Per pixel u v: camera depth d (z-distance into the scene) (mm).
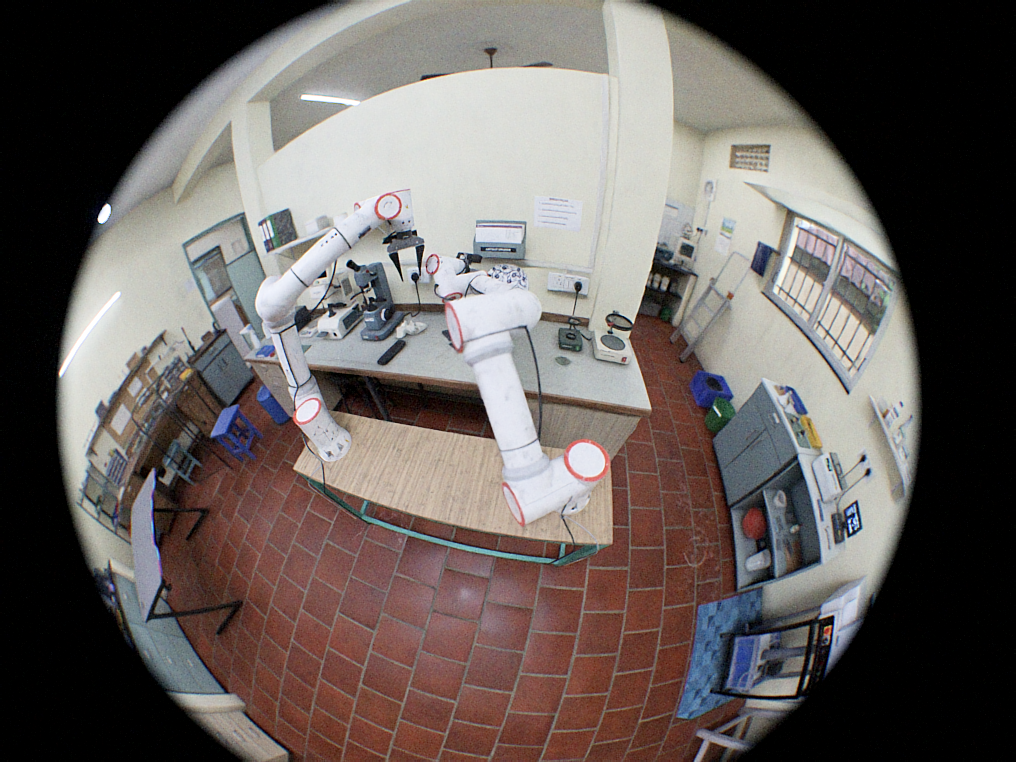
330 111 1039
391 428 899
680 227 2194
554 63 650
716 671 419
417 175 800
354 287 1343
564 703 590
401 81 890
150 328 774
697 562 1011
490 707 608
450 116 557
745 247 1217
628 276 941
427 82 401
